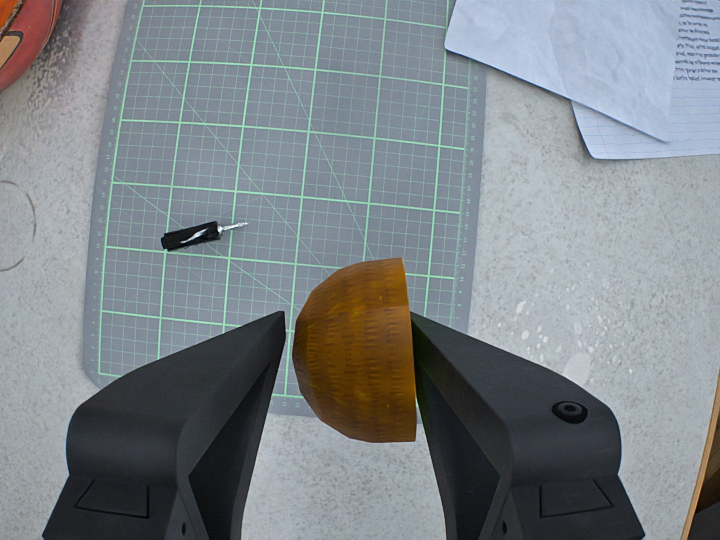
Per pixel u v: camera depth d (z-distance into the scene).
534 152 0.379
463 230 0.373
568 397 0.079
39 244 0.355
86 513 0.062
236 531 0.099
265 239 0.364
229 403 0.093
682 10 0.387
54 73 0.353
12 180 0.353
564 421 0.072
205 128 0.359
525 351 0.381
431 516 0.379
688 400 0.393
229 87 0.360
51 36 0.352
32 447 0.357
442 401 0.119
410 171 0.370
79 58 0.355
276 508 0.371
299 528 0.372
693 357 0.392
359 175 0.367
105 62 0.356
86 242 0.358
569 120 0.381
